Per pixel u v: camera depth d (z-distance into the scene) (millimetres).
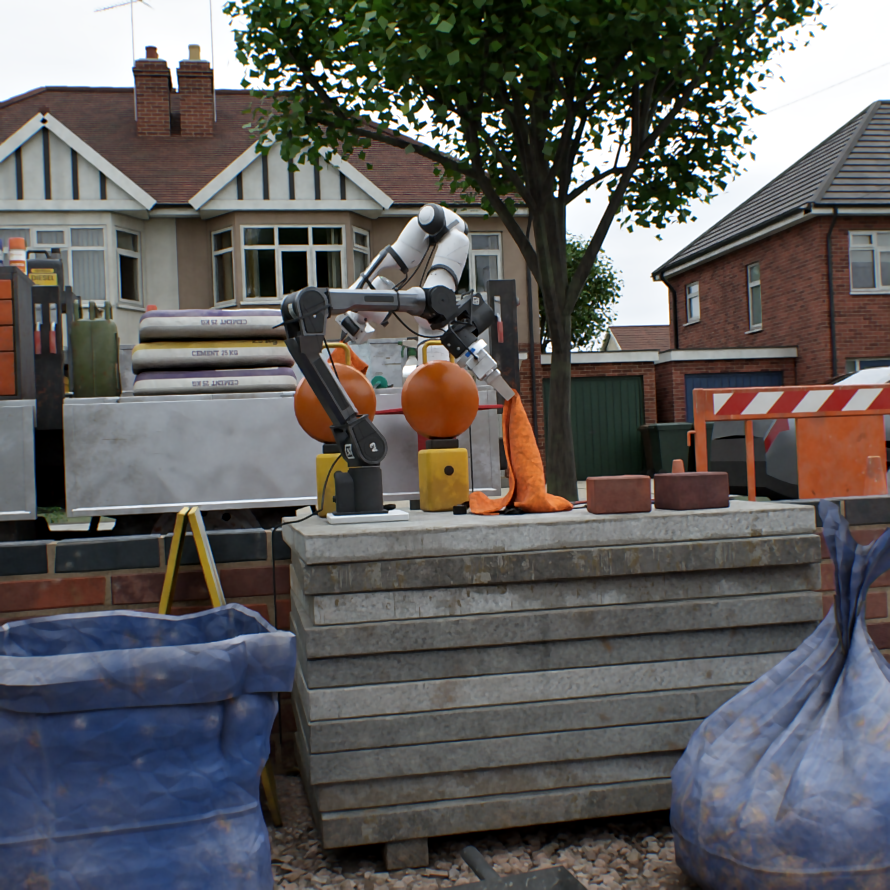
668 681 1929
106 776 1421
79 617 1733
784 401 6861
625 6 9735
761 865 1537
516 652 1880
